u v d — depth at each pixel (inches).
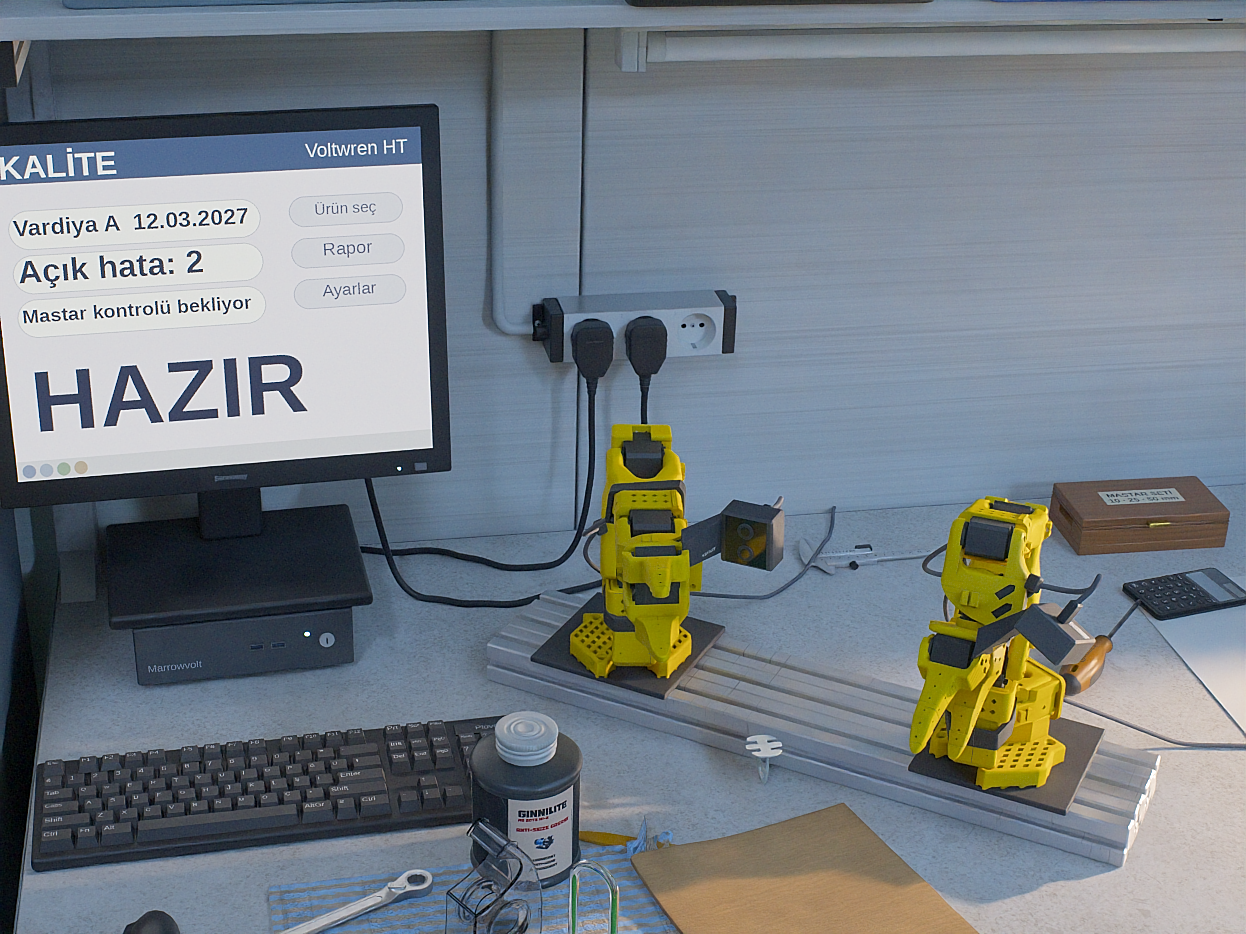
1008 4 62.03
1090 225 80.91
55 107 69.62
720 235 77.79
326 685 70.52
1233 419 86.68
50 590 78.82
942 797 64.25
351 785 63.47
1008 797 62.54
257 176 66.62
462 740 66.01
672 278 78.21
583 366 76.06
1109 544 81.18
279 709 69.01
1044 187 79.71
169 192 66.03
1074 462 85.99
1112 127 79.12
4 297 65.71
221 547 73.01
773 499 83.73
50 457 67.79
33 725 78.40
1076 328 82.97
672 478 61.00
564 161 75.12
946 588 55.17
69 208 65.36
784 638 74.45
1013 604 54.52
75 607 74.98
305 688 70.30
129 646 72.52
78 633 73.25
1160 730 69.38
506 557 79.63
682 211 77.01
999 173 79.02
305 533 74.21
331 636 70.44
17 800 71.99
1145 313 83.33
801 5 60.69
